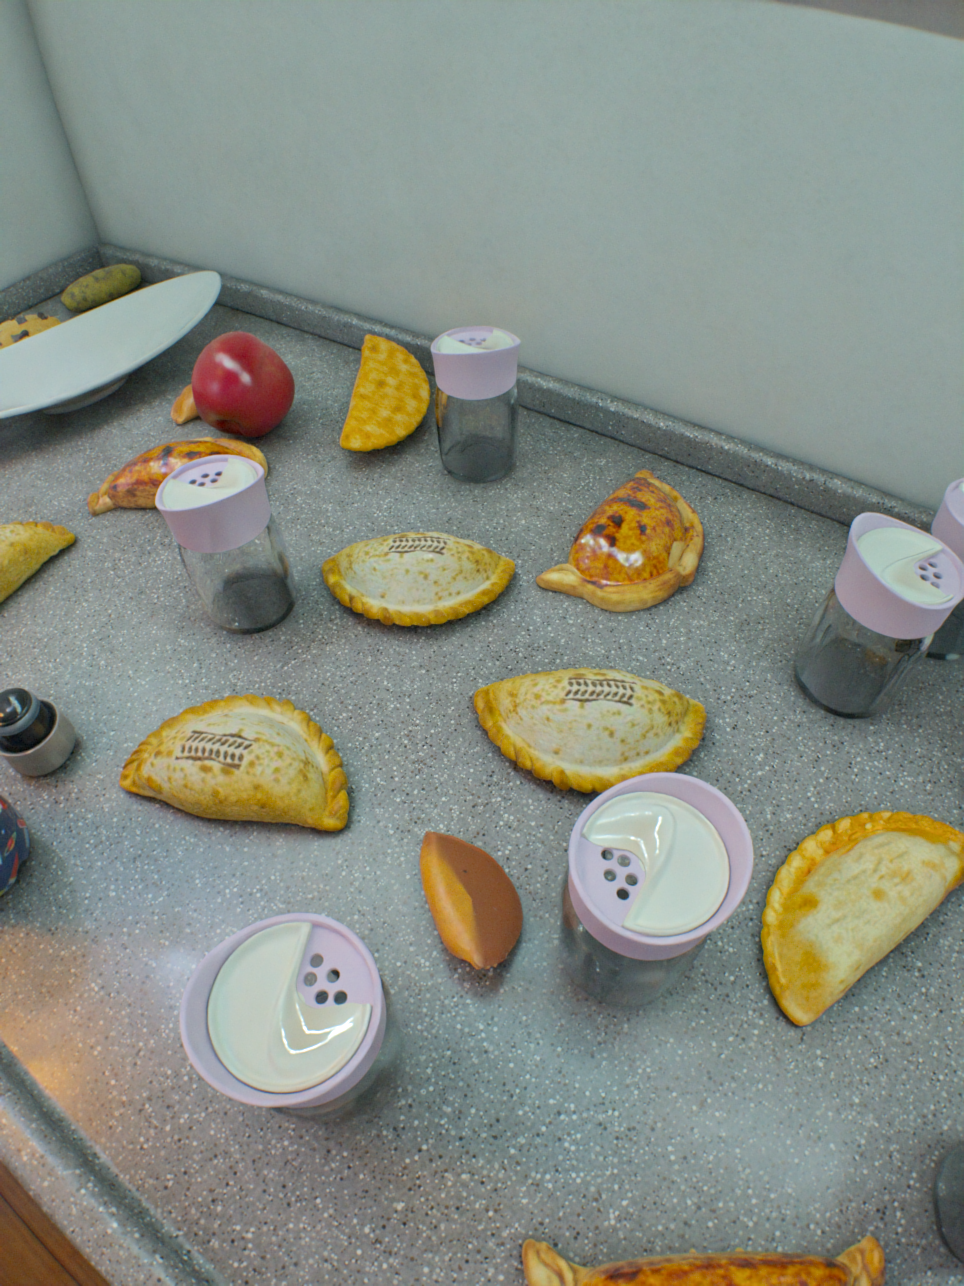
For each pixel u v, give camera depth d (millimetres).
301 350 744
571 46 444
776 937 346
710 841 281
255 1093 223
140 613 510
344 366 719
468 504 576
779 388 523
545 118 488
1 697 398
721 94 415
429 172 571
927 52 337
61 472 623
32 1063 321
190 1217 281
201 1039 234
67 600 520
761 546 535
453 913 338
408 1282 267
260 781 384
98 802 413
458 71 499
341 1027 241
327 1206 285
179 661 480
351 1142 302
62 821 406
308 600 513
